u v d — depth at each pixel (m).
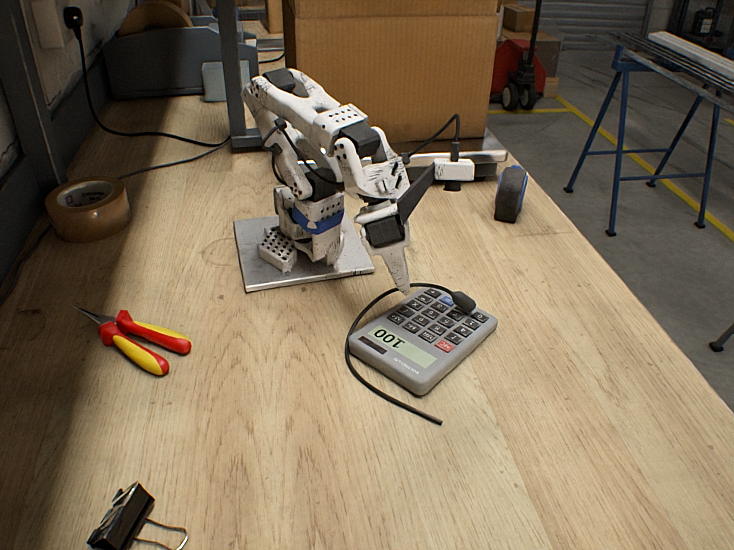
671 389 0.561
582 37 5.208
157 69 1.199
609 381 0.570
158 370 0.557
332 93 0.826
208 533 0.430
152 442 0.499
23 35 0.706
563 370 0.583
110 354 0.588
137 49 1.166
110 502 0.448
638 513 0.448
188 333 0.618
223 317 0.641
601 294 0.688
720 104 1.817
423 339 0.592
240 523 0.439
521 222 0.824
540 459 0.493
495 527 0.440
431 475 0.479
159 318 0.637
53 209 0.738
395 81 0.833
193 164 0.962
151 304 0.657
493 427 0.522
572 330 0.634
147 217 0.817
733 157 3.309
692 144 3.444
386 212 0.548
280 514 0.446
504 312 0.658
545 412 0.537
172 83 1.223
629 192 2.871
